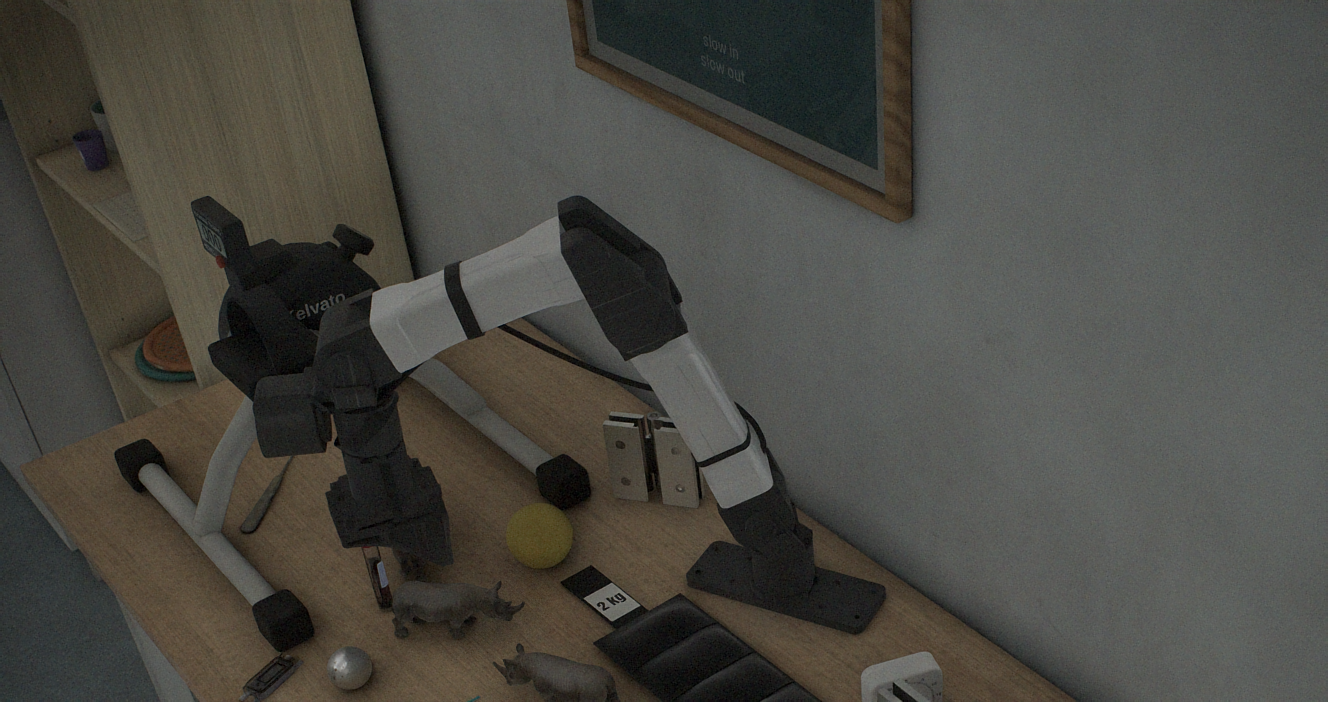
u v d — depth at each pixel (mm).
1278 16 1025
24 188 2530
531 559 1679
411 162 2216
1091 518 1399
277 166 2146
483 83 1939
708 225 1680
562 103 1808
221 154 2090
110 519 1834
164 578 1744
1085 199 1232
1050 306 1318
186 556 1771
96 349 2729
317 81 2125
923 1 1275
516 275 1369
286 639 1626
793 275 1596
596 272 1354
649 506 1786
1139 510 1344
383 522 1503
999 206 1312
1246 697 1344
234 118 2078
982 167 1307
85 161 2407
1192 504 1290
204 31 2001
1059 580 1476
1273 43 1037
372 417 1434
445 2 1922
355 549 1761
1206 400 1226
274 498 1844
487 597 1611
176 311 2155
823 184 1455
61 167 2436
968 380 1449
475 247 2175
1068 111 1205
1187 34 1087
